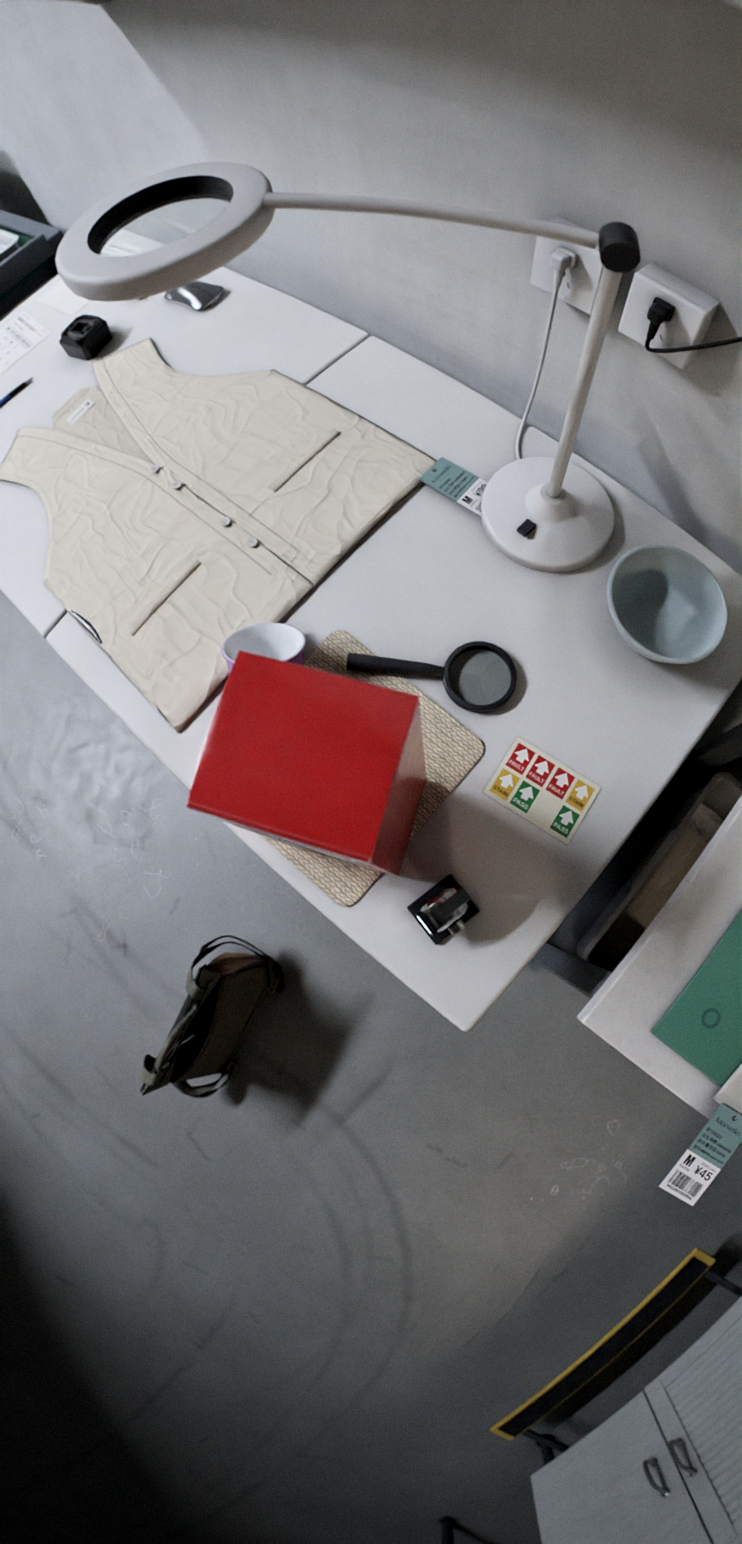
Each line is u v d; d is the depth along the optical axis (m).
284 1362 1.170
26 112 0.752
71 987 1.372
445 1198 1.277
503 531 0.758
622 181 0.449
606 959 1.249
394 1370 1.169
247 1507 1.027
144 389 0.836
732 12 0.231
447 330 0.821
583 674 0.743
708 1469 0.684
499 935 0.685
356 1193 1.280
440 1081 1.336
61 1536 0.918
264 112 0.578
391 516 0.786
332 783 0.402
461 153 0.518
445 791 0.714
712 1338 1.016
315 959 1.392
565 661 0.746
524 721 0.732
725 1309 1.188
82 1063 1.334
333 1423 1.124
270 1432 1.110
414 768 0.527
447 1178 1.288
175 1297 1.206
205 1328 1.187
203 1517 1.005
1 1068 1.323
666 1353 1.164
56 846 1.440
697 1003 0.606
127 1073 1.332
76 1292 1.194
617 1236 1.249
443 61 0.408
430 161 0.550
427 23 0.367
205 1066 1.215
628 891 1.136
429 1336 1.194
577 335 0.680
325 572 0.764
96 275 0.345
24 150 0.895
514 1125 1.313
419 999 1.374
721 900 0.632
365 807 0.400
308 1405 1.138
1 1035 1.341
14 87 0.678
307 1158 1.297
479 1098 1.327
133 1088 1.325
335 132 0.568
